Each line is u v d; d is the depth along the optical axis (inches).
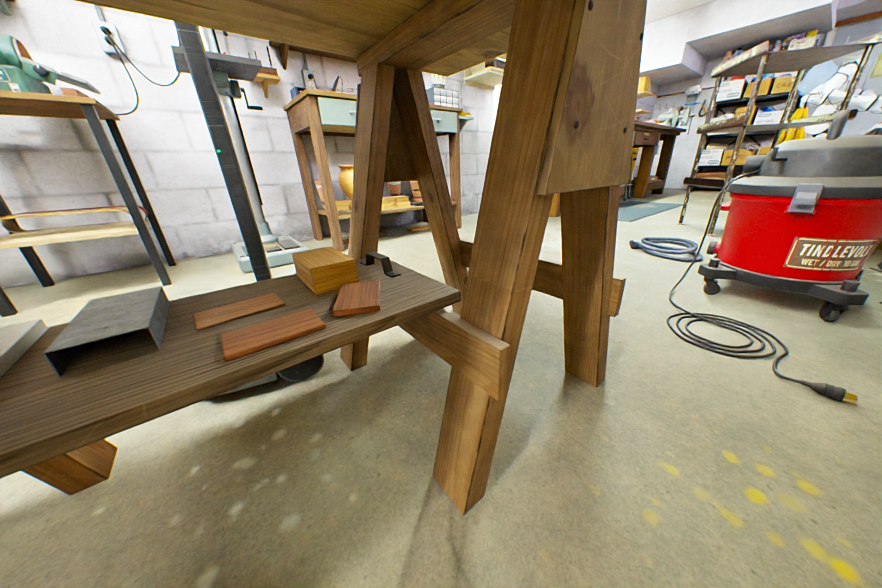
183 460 20.26
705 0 139.74
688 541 15.14
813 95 116.78
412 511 16.84
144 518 16.89
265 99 70.42
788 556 14.46
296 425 22.79
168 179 63.82
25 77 41.35
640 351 30.45
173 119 61.80
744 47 161.56
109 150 44.22
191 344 12.89
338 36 21.38
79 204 57.06
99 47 53.48
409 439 21.32
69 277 58.62
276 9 17.61
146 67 57.57
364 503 17.31
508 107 13.22
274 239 69.24
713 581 13.68
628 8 12.16
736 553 14.63
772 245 35.99
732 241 40.31
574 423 22.23
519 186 12.91
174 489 18.40
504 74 13.32
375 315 14.97
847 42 143.80
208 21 18.75
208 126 26.94
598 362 24.04
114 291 50.74
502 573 14.16
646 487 17.71
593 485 17.91
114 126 53.59
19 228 49.12
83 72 53.15
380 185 25.29
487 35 18.46
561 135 11.69
